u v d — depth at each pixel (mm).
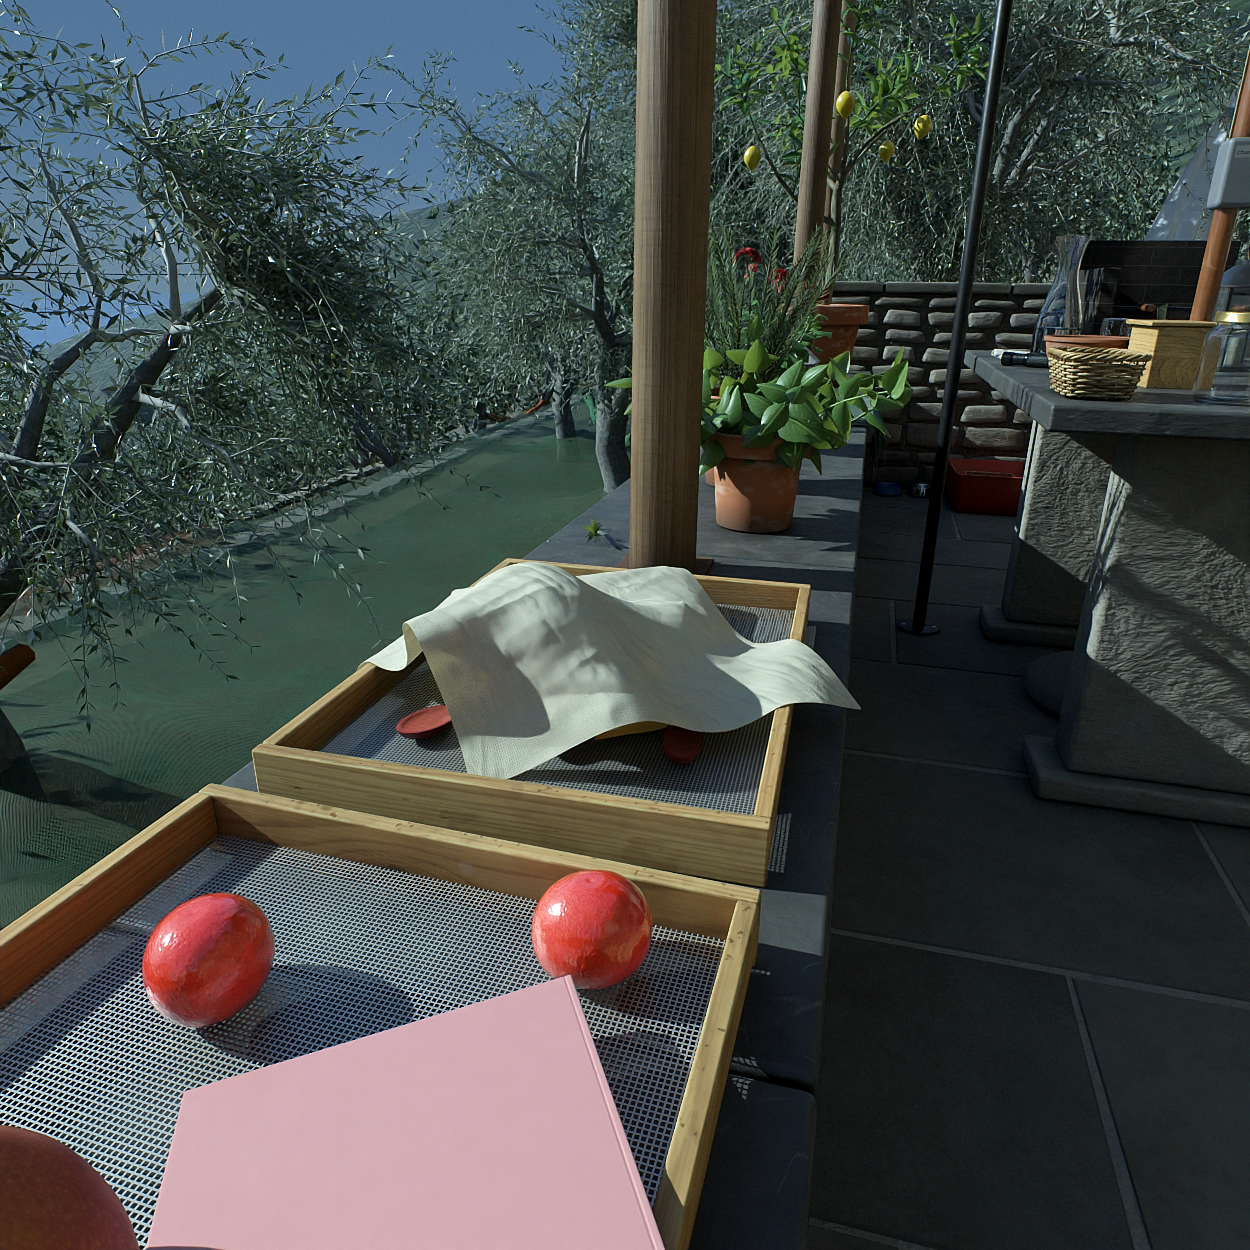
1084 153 6143
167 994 389
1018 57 6915
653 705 626
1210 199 1678
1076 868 1453
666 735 664
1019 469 4045
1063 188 6226
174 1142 343
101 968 447
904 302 3974
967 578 2925
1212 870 1454
